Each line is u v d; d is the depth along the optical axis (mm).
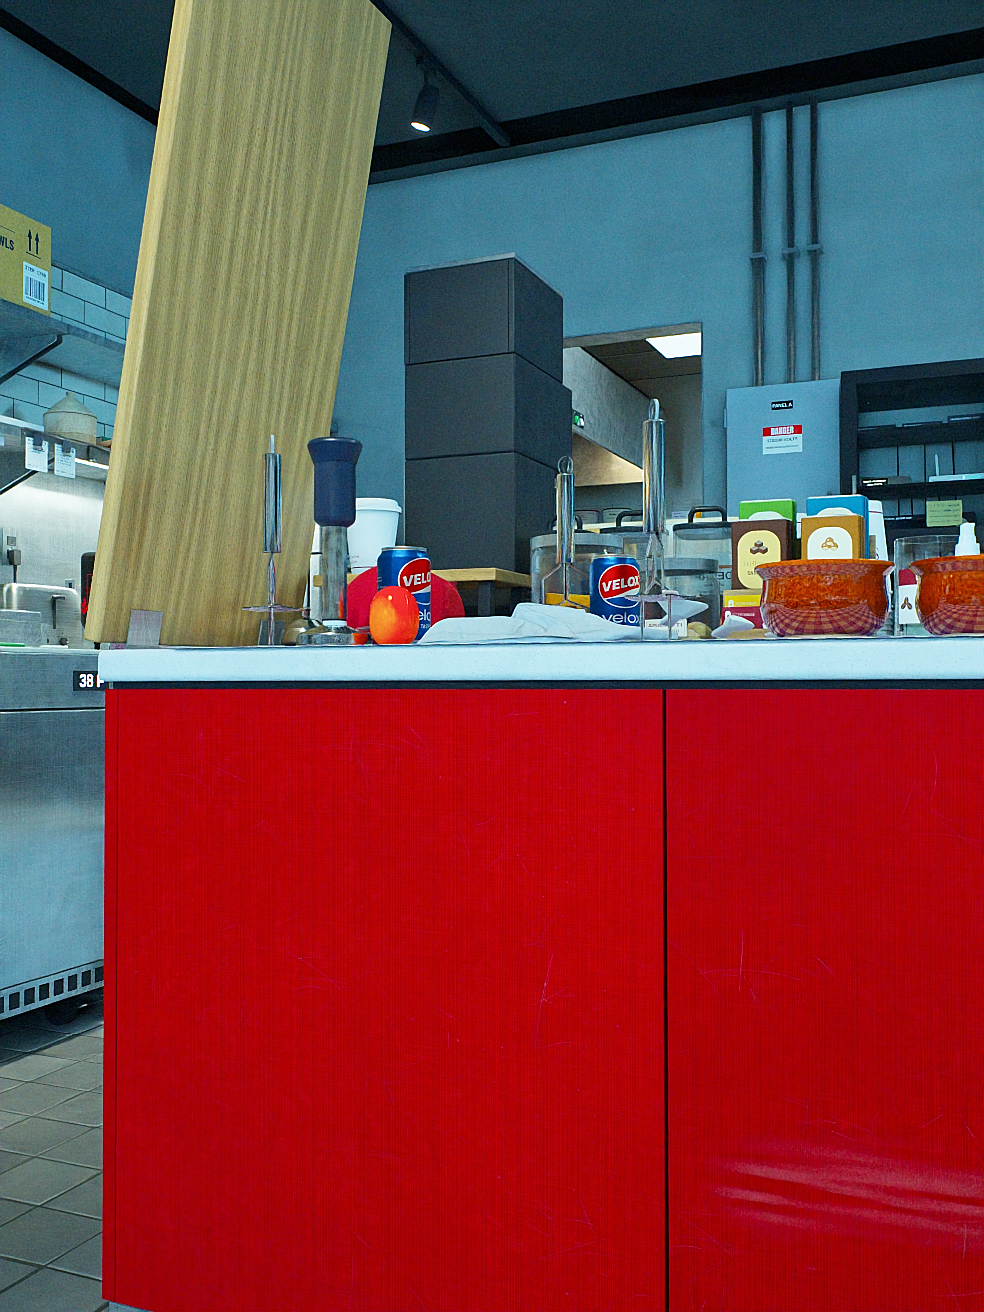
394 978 1322
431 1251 1299
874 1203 1124
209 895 1419
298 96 1677
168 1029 1438
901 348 4077
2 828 2669
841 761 1143
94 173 4073
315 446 1427
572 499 1647
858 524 1624
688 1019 1195
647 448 1310
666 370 7801
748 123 4294
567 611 1463
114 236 4160
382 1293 1321
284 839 1380
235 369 1650
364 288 4887
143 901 1456
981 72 3992
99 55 3874
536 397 2069
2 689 2681
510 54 3873
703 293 4345
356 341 4896
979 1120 1090
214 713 1421
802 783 1157
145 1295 1443
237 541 1717
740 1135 1173
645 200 4436
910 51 3858
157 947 1446
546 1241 1248
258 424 1717
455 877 1296
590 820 1239
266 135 1628
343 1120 1344
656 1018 1208
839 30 3733
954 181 4022
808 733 1156
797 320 4213
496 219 4666
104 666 1475
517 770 1271
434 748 1309
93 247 4065
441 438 2031
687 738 1201
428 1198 1301
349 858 1347
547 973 1254
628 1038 1219
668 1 3573
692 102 4195
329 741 1360
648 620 1709
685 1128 1194
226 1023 1406
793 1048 1155
